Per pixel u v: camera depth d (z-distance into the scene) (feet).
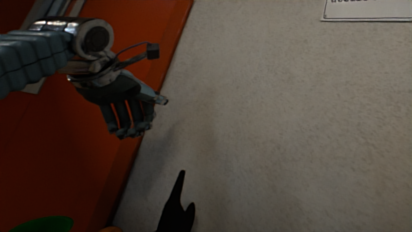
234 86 1.926
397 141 1.150
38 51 0.892
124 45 2.522
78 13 2.575
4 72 0.793
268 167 1.524
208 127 1.881
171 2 2.679
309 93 1.538
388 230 1.049
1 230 2.041
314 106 1.483
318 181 1.305
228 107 1.880
